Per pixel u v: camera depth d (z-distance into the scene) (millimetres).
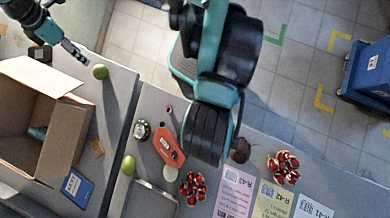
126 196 619
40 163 500
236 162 569
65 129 535
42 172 508
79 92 702
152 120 664
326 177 589
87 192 663
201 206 627
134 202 650
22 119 676
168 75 1592
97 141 677
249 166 617
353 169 1388
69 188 671
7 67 546
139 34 1644
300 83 1468
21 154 573
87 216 669
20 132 681
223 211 617
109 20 1676
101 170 674
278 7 1522
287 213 595
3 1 303
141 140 633
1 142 588
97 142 677
